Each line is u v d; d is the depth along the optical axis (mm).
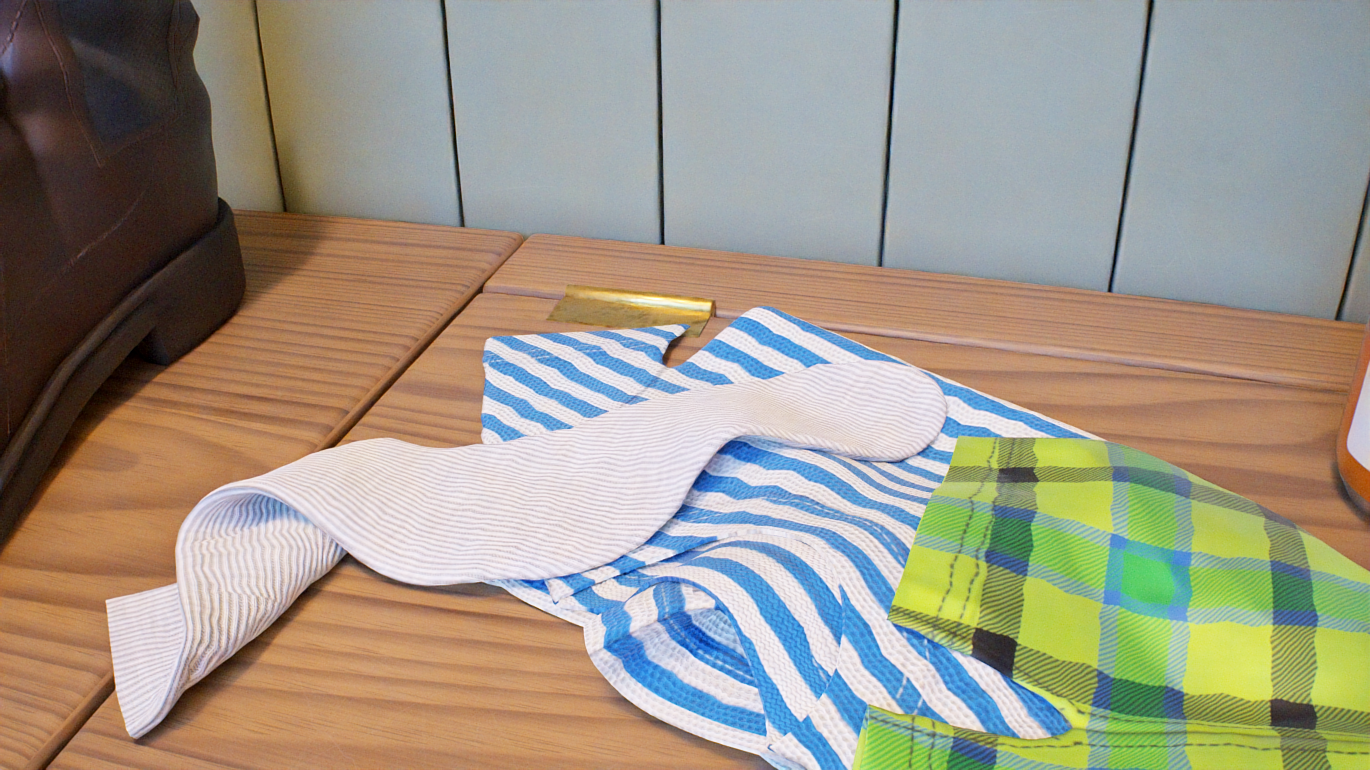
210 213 467
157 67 417
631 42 498
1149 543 317
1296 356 442
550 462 374
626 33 497
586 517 348
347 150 560
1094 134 465
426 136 545
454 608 327
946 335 461
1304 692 278
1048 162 476
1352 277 463
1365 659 279
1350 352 445
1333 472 374
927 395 395
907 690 279
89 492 375
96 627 318
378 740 284
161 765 275
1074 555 312
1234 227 467
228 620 299
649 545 339
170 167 432
